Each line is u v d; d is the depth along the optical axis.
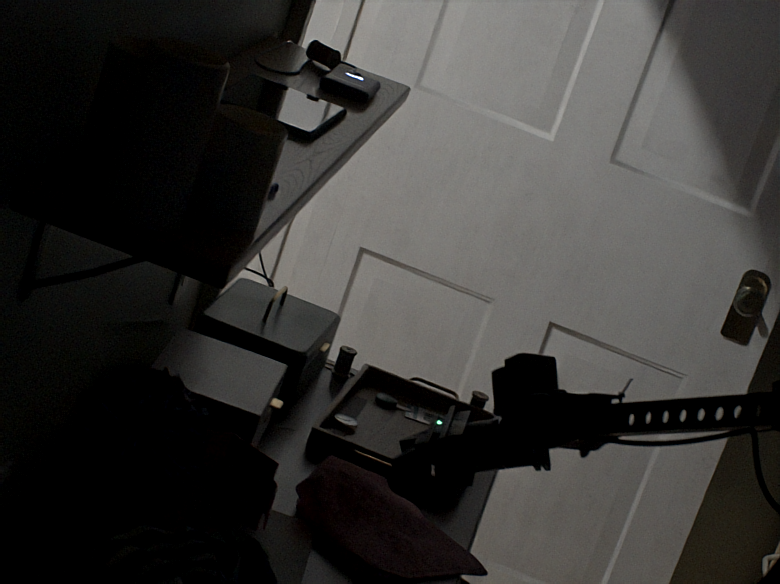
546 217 3.976
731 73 3.842
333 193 4.060
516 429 2.329
